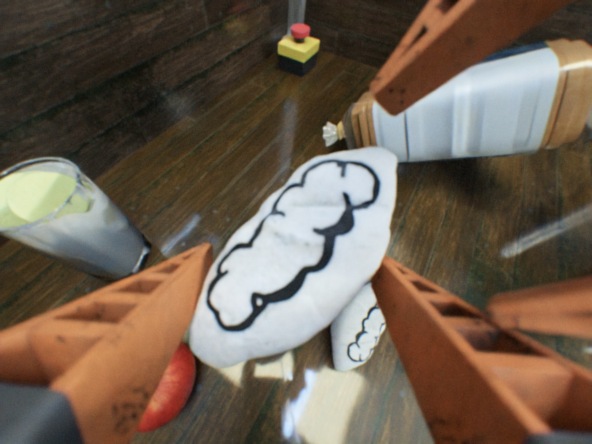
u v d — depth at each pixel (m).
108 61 0.313
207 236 0.329
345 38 0.575
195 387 0.240
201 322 0.083
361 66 0.590
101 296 0.062
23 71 0.253
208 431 0.223
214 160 0.405
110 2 0.287
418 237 0.341
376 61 0.575
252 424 0.227
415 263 0.320
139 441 0.218
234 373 0.248
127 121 0.372
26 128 0.276
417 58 0.061
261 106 0.489
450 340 0.054
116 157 0.384
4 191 0.185
